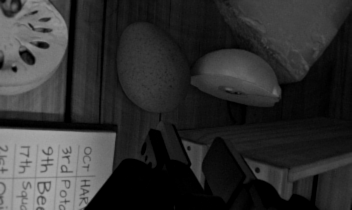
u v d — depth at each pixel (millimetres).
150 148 154
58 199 274
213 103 376
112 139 297
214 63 298
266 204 136
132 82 270
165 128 165
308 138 319
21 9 212
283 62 364
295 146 283
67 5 273
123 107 313
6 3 212
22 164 254
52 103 275
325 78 501
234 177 159
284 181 219
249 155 250
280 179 218
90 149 286
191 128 362
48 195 269
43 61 213
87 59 289
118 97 309
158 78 265
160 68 264
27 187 258
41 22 217
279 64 366
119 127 313
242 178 153
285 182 219
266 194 143
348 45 524
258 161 233
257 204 139
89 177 288
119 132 314
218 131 343
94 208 95
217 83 316
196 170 286
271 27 366
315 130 366
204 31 358
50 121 276
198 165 284
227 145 176
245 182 155
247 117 411
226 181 164
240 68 287
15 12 213
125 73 272
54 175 270
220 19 369
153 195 125
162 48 267
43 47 217
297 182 475
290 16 379
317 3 398
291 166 221
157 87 267
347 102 527
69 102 289
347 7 417
